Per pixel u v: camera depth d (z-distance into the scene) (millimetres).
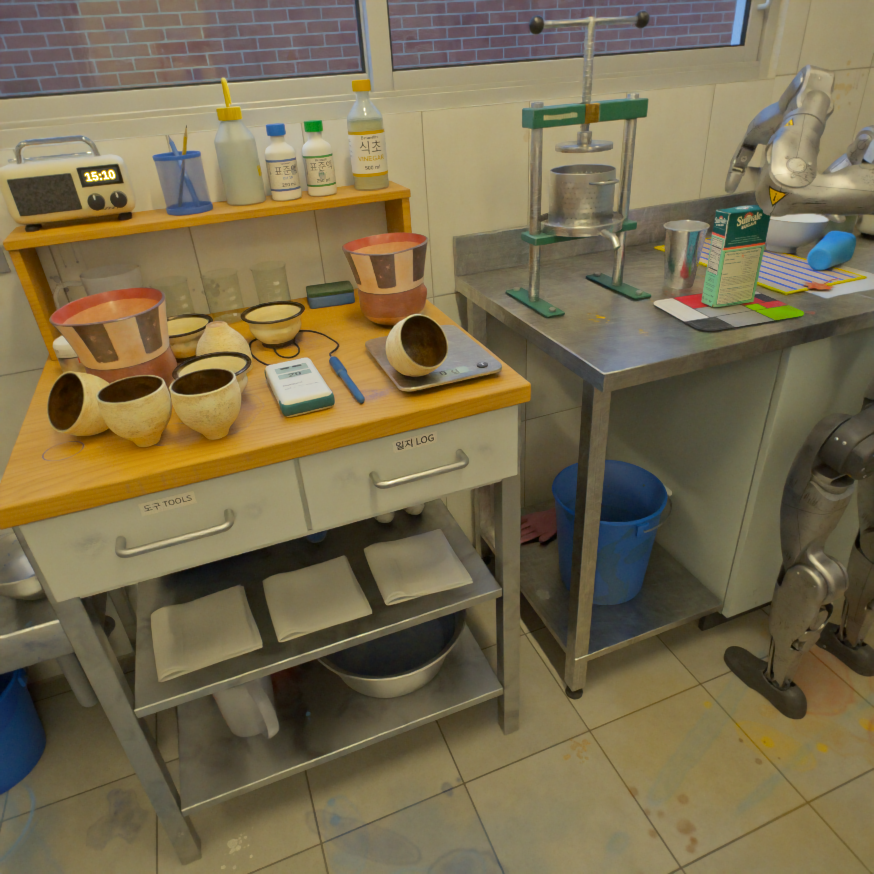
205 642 1110
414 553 1277
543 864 1182
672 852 1186
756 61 1575
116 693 974
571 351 1088
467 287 1448
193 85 1219
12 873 1222
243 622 1144
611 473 1598
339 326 1229
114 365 914
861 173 878
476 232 1482
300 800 1311
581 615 1339
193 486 856
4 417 1295
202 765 1218
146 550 830
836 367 1243
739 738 1371
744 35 1545
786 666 1379
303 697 1336
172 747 1432
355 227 1376
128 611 1558
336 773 1357
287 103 1248
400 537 1329
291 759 1218
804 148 898
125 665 1640
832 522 1199
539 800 1283
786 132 914
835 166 1266
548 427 1835
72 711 1530
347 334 1190
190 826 1196
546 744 1385
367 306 1171
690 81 1531
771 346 1113
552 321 1213
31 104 1141
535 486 1923
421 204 1406
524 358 1694
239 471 859
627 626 1474
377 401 948
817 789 1269
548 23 1063
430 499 1027
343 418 908
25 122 1115
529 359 1702
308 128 1181
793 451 1317
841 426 1105
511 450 1030
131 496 819
